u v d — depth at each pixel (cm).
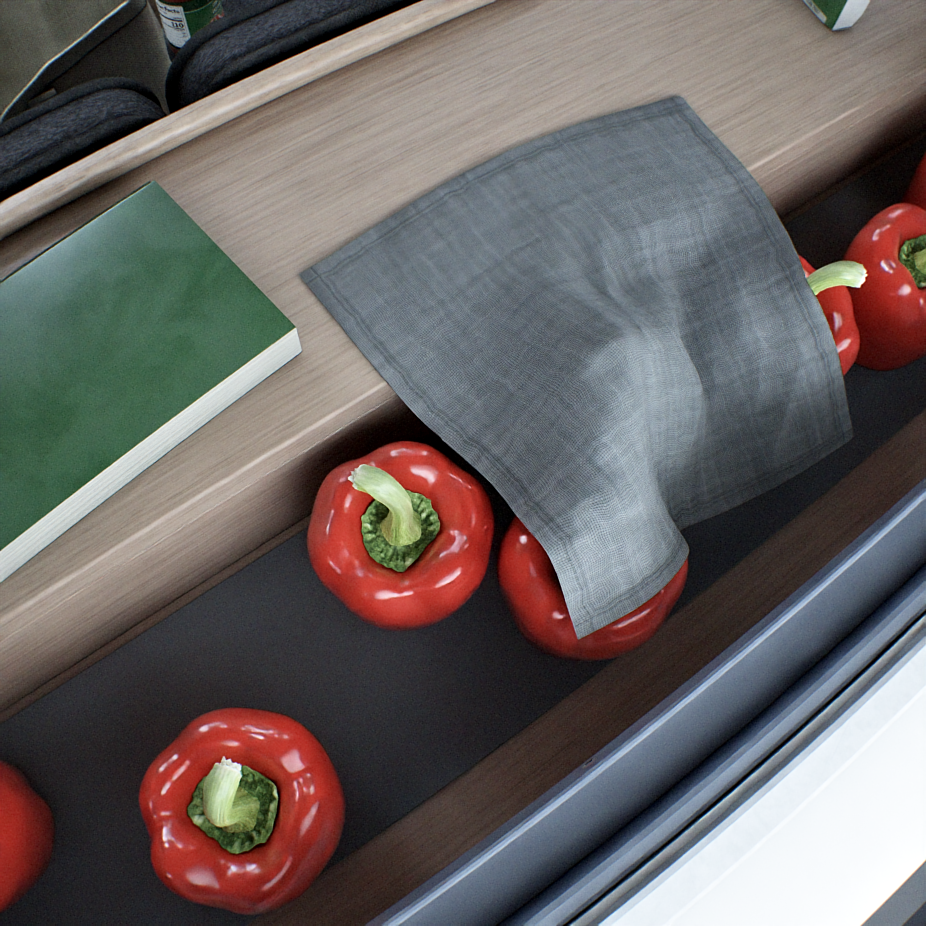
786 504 45.0
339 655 40.9
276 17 42.8
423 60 43.6
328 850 30.6
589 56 44.4
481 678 40.8
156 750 38.7
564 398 33.7
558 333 35.2
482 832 38.3
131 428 32.5
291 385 35.9
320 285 37.7
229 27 42.8
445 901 26.8
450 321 37.3
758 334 38.4
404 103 42.3
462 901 26.8
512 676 40.9
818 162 48.0
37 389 32.9
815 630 30.8
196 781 31.3
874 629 28.7
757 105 43.7
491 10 45.4
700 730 29.3
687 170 41.3
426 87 42.8
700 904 24.9
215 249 35.8
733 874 25.3
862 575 31.7
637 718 40.6
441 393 36.4
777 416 39.8
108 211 36.4
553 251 38.9
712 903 24.9
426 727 39.8
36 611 32.7
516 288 37.4
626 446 32.3
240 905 29.0
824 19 46.5
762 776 26.5
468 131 41.8
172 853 29.0
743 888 25.1
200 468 34.3
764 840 24.8
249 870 29.3
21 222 37.8
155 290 34.9
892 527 30.2
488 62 43.8
